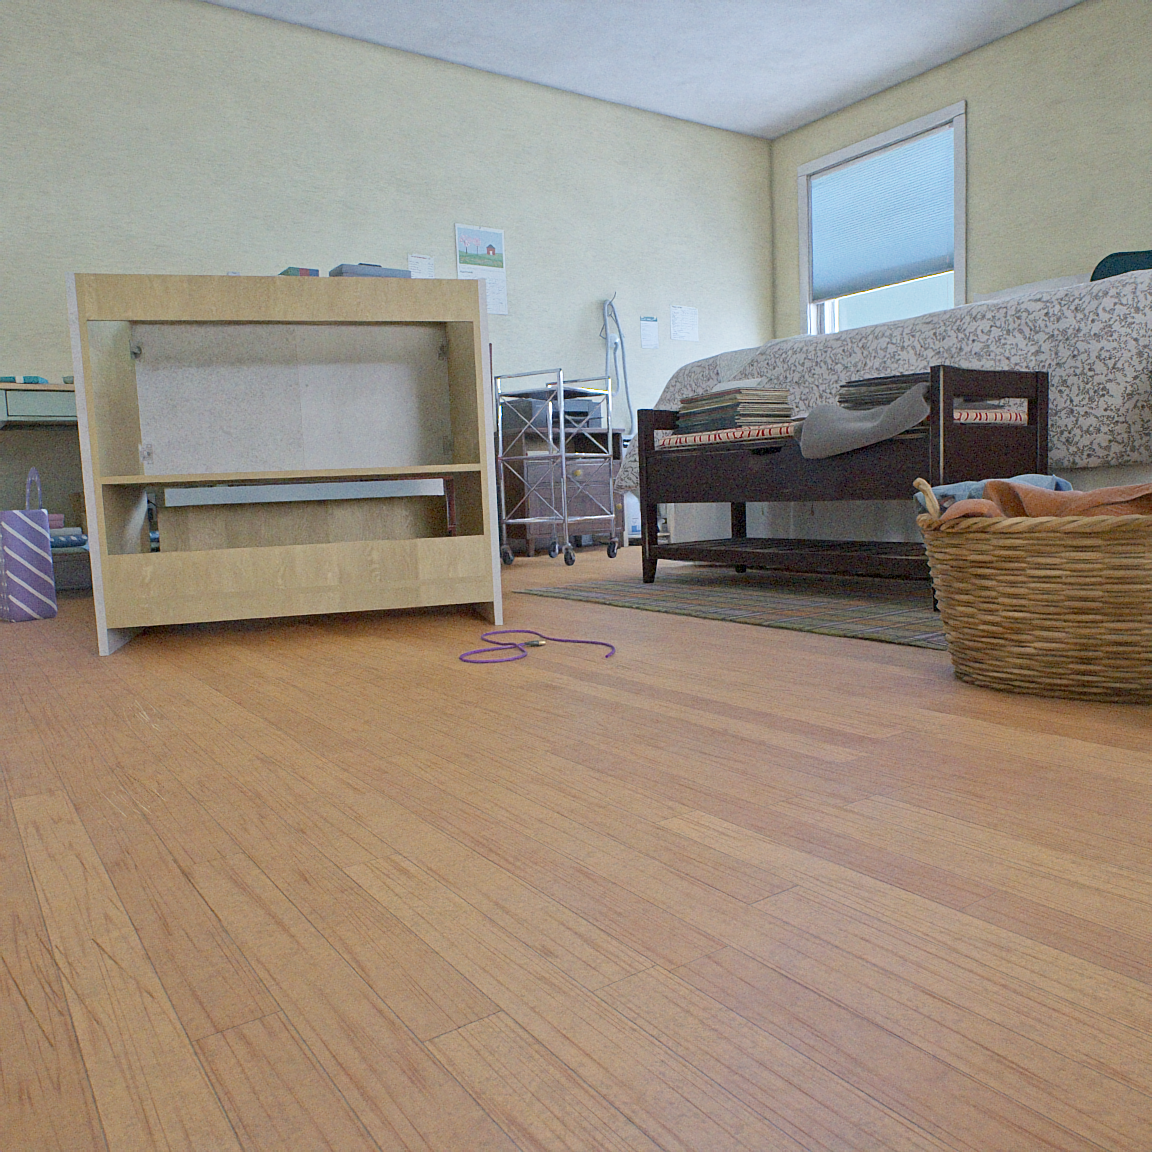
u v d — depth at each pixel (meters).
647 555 3.032
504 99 4.798
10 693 1.706
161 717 1.465
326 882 0.812
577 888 0.779
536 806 0.984
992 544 1.357
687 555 2.883
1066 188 4.413
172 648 2.156
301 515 2.663
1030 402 2.351
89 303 2.025
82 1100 0.528
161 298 2.061
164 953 0.696
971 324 2.599
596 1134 0.483
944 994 0.598
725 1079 0.523
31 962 0.691
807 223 5.679
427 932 0.712
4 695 1.690
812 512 3.189
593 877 0.799
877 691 1.439
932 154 4.988
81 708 1.554
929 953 0.650
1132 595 1.266
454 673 1.721
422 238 4.587
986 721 1.242
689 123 5.494
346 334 2.665
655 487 2.978
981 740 1.156
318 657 1.953
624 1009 0.597
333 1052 0.563
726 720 1.303
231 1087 0.534
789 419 2.705
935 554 1.466
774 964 0.644
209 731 1.363
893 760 1.090
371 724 1.364
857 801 0.959
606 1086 0.521
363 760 1.181
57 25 3.669
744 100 5.232
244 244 4.115
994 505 1.361
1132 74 4.136
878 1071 0.524
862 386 2.435
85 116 3.741
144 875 0.844
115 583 2.085
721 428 2.853
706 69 4.818
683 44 4.532
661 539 5.370
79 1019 0.611
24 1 3.603
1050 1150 0.458
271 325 2.612
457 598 2.283
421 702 1.494
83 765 1.211
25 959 0.696
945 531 1.427
